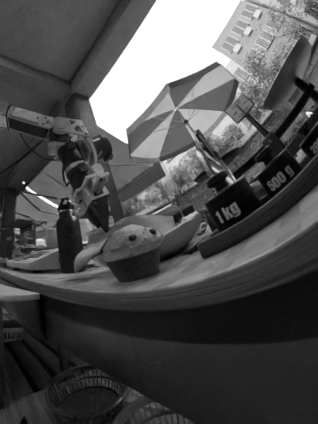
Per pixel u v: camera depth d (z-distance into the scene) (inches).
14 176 156.74
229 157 11.18
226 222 3.25
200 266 2.13
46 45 107.73
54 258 12.19
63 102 116.72
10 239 115.64
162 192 436.30
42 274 9.18
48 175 148.51
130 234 5.37
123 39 98.12
